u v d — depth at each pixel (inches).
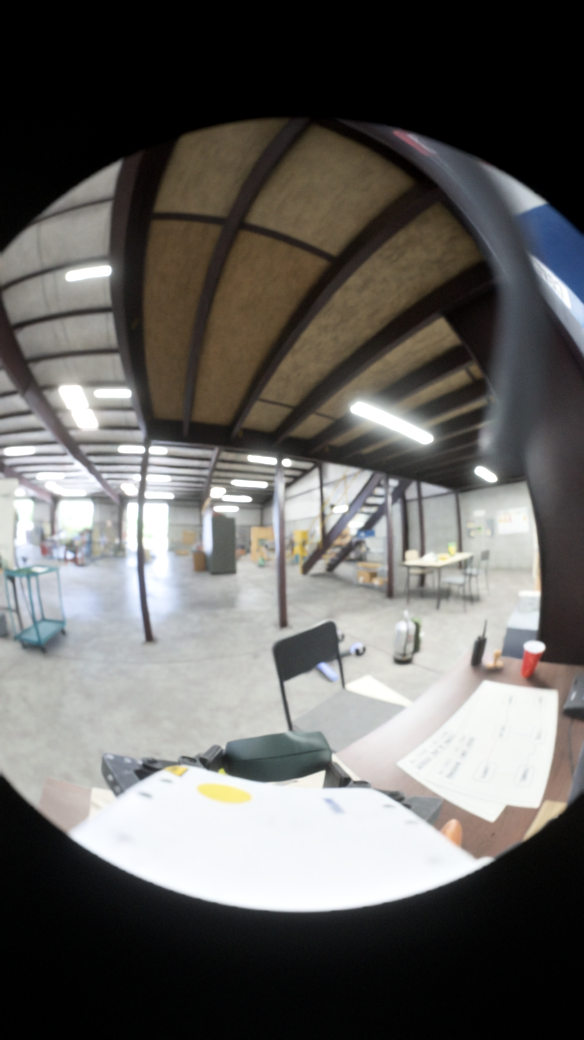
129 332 35.51
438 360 55.09
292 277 32.65
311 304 36.05
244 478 611.18
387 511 159.62
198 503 775.61
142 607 78.76
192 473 532.67
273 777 2.73
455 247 15.75
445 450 120.78
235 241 21.07
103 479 440.98
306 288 36.07
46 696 19.83
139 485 84.14
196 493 699.75
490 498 198.13
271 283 34.10
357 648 76.66
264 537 488.77
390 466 162.99
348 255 23.43
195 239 18.09
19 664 21.77
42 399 131.94
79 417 224.12
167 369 59.22
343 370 64.48
